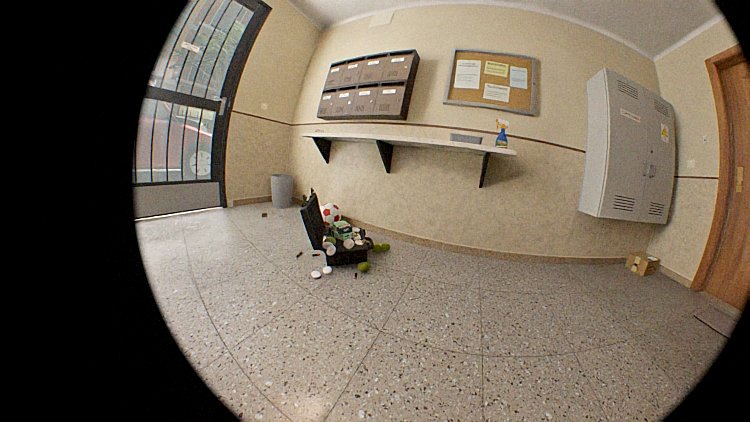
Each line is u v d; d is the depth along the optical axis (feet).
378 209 4.125
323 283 1.840
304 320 1.115
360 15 3.892
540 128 3.477
